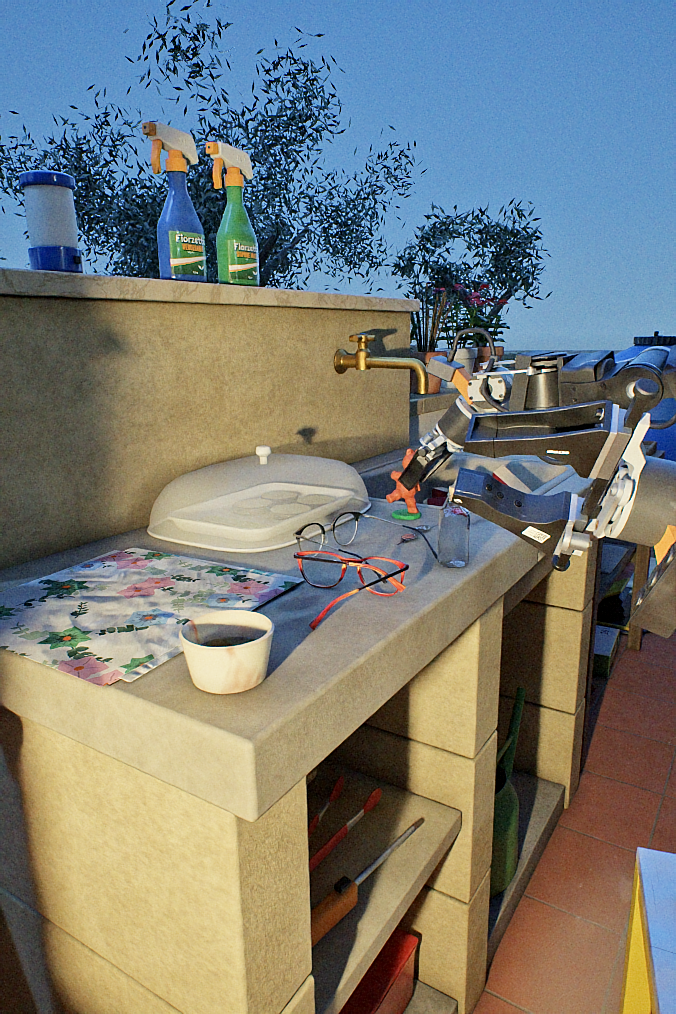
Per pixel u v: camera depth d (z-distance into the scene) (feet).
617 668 7.893
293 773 1.802
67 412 3.086
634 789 5.805
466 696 3.305
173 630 2.231
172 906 2.018
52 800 2.264
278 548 3.119
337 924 2.802
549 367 3.062
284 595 2.556
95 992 2.399
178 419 3.660
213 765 1.712
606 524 1.413
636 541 1.418
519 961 4.233
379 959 3.559
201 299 3.583
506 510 1.546
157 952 2.118
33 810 2.349
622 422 1.294
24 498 2.959
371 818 3.414
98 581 2.685
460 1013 3.769
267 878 1.958
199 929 1.969
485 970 4.024
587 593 5.199
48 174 2.811
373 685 2.131
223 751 1.679
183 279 3.520
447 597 2.559
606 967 4.184
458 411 3.266
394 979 3.463
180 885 1.972
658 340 11.192
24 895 2.528
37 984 2.640
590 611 5.383
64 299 3.008
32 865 2.442
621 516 1.373
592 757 6.250
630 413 1.260
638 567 8.109
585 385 2.802
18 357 2.858
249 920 1.907
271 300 4.061
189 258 3.522
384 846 3.226
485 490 1.545
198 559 2.944
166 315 3.503
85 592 2.571
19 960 2.681
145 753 1.857
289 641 2.170
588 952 4.287
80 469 3.180
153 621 2.302
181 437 3.694
